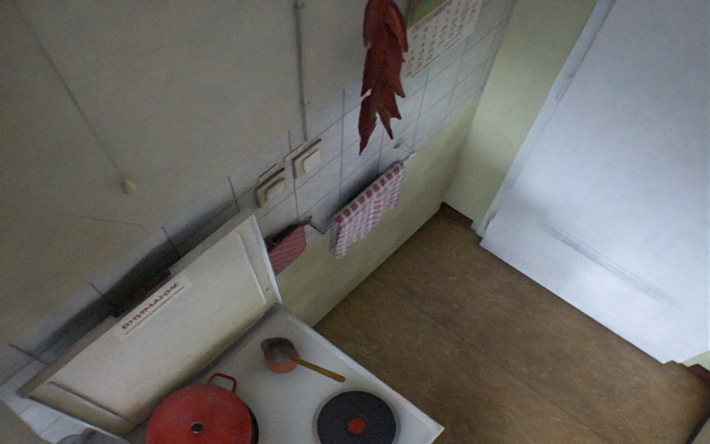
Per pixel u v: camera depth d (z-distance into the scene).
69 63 0.696
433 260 2.646
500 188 2.329
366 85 1.158
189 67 0.852
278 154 1.231
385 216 2.162
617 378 2.418
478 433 2.310
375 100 1.207
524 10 1.654
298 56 1.039
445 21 1.373
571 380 2.411
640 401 2.378
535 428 2.323
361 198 1.628
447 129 1.996
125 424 1.417
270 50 0.967
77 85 0.726
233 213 1.261
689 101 1.474
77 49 0.691
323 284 2.167
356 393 1.544
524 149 2.068
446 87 1.708
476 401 2.366
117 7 0.692
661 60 1.440
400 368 2.421
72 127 0.766
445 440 2.296
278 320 1.645
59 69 0.691
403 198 2.176
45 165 0.776
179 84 0.861
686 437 2.317
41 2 0.619
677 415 2.355
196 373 1.552
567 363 2.443
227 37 0.869
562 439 2.306
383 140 1.623
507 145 2.130
